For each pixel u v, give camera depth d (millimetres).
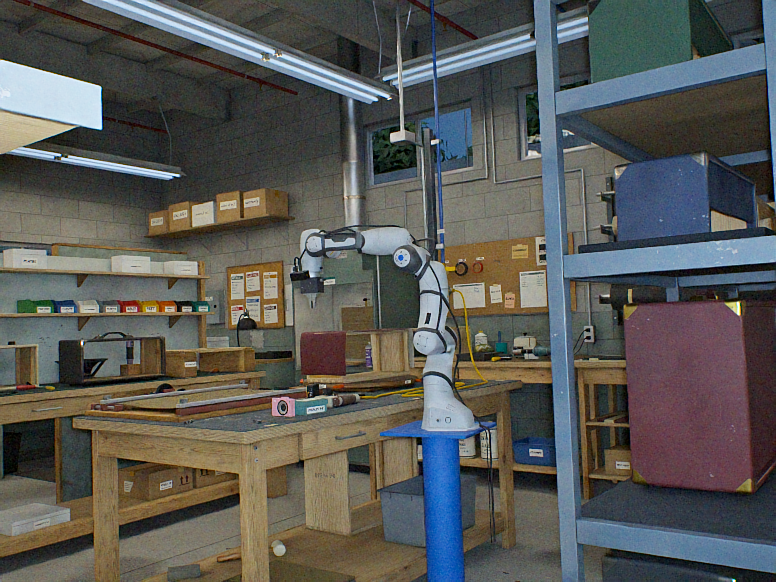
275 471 5087
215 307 7763
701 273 2267
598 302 5351
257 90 7558
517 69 5772
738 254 1439
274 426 2390
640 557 1667
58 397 3860
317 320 6465
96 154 6478
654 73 1542
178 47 6620
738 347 1738
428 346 2651
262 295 7454
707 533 1492
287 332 7250
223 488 4776
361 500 4904
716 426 1764
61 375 4143
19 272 4339
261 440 2339
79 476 4871
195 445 2504
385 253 2855
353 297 6501
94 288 4783
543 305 5580
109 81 6638
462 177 6062
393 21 6094
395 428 2773
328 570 2915
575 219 5466
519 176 5749
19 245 7199
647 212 1909
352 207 6204
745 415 1727
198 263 5453
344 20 5562
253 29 6077
